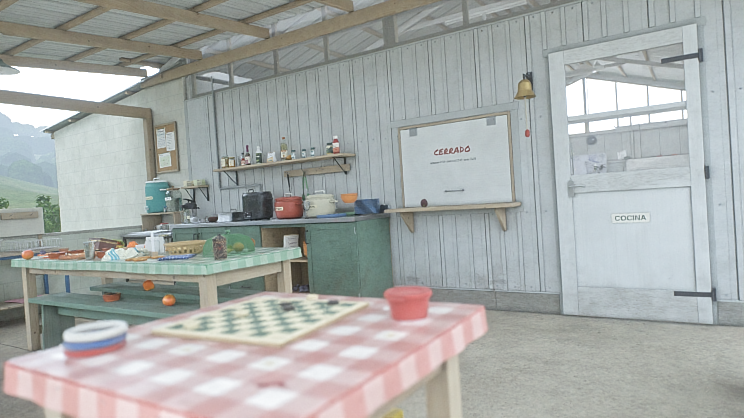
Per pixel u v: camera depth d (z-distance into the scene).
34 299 3.909
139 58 6.410
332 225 4.569
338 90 5.202
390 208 4.941
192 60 6.449
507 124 4.271
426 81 4.663
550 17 4.041
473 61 4.408
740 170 3.422
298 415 0.709
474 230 4.479
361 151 5.093
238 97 6.003
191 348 1.090
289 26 7.078
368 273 4.576
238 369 0.928
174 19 4.625
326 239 4.622
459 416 1.310
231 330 1.178
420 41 4.669
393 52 4.837
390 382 0.899
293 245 5.048
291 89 5.557
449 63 4.530
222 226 5.410
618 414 2.269
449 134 4.560
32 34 4.664
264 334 1.122
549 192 4.112
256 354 1.015
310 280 4.743
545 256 4.155
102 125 7.629
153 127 6.944
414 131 4.749
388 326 1.167
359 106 5.080
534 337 3.522
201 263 2.810
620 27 3.773
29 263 3.888
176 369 0.952
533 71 4.134
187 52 6.111
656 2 3.639
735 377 2.596
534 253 4.202
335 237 4.565
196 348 1.088
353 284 4.481
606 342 3.306
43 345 3.892
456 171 4.539
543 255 4.163
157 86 6.853
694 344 3.151
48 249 5.285
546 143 4.106
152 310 3.143
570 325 3.764
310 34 5.305
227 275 2.985
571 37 3.963
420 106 4.709
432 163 4.664
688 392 2.452
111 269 3.265
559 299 4.103
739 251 3.441
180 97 6.600
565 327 3.720
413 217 4.800
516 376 2.810
